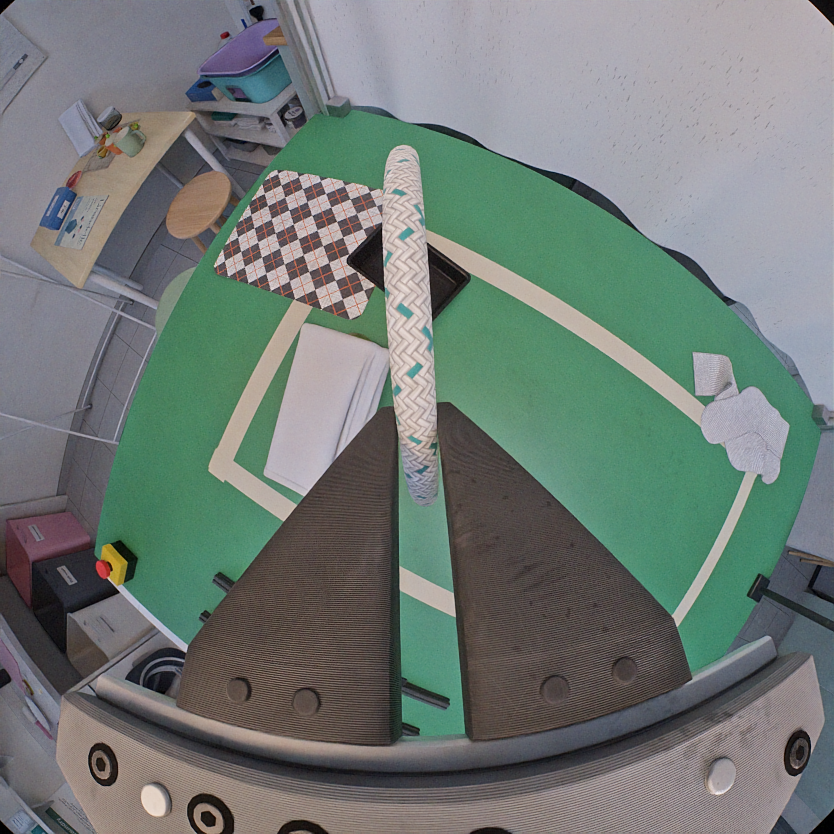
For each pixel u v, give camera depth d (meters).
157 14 0.482
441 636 0.496
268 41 0.498
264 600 0.051
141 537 0.536
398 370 0.078
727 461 0.467
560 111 0.356
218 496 0.525
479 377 0.501
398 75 0.403
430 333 0.077
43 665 0.796
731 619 0.452
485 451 0.078
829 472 0.718
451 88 0.411
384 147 0.520
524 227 0.501
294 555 0.059
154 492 0.535
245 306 0.528
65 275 0.678
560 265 0.496
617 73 0.247
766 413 0.456
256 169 1.419
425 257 0.074
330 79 0.458
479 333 0.503
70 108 0.502
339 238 0.518
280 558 0.059
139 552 0.537
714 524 0.466
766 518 0.454
